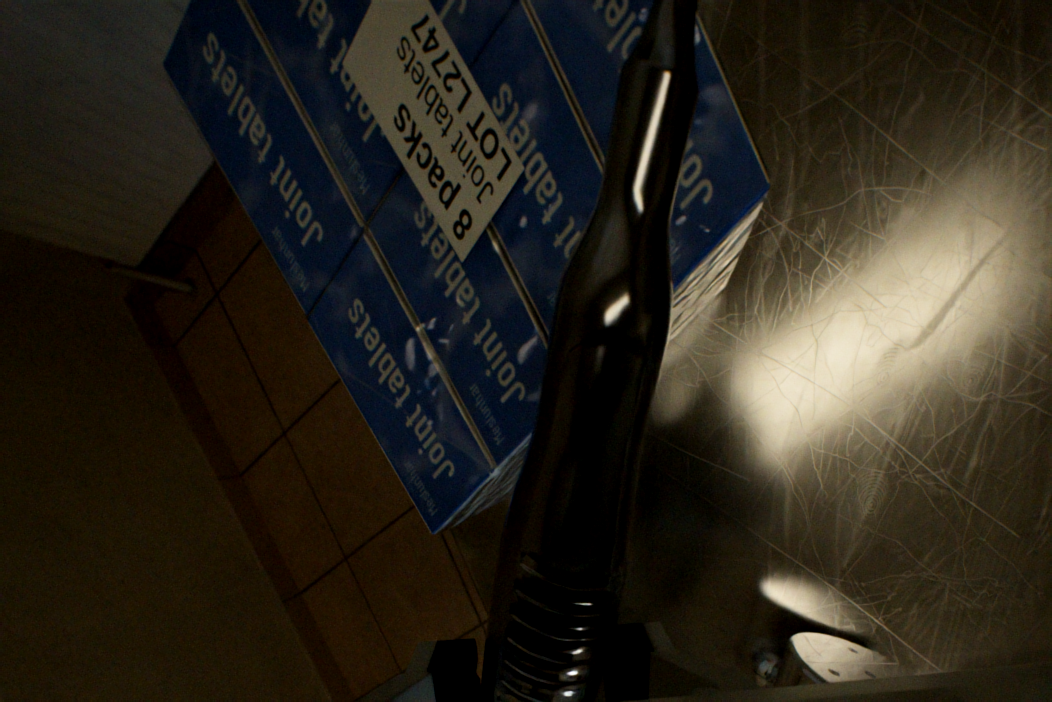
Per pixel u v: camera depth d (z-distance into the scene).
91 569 0.958
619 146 0.068
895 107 0.174
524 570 0.090
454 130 0.125
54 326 1.033
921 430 0.199
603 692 0.266
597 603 0.092
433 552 1.263
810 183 0.185
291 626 1.341
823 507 0.215
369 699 0.097
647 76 0.064
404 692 0.099
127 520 1.046
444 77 0.123
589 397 0.078
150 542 1.075
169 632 1.053
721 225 0.119
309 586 1.387
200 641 1.107
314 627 1.403
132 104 0.789
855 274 0.190
